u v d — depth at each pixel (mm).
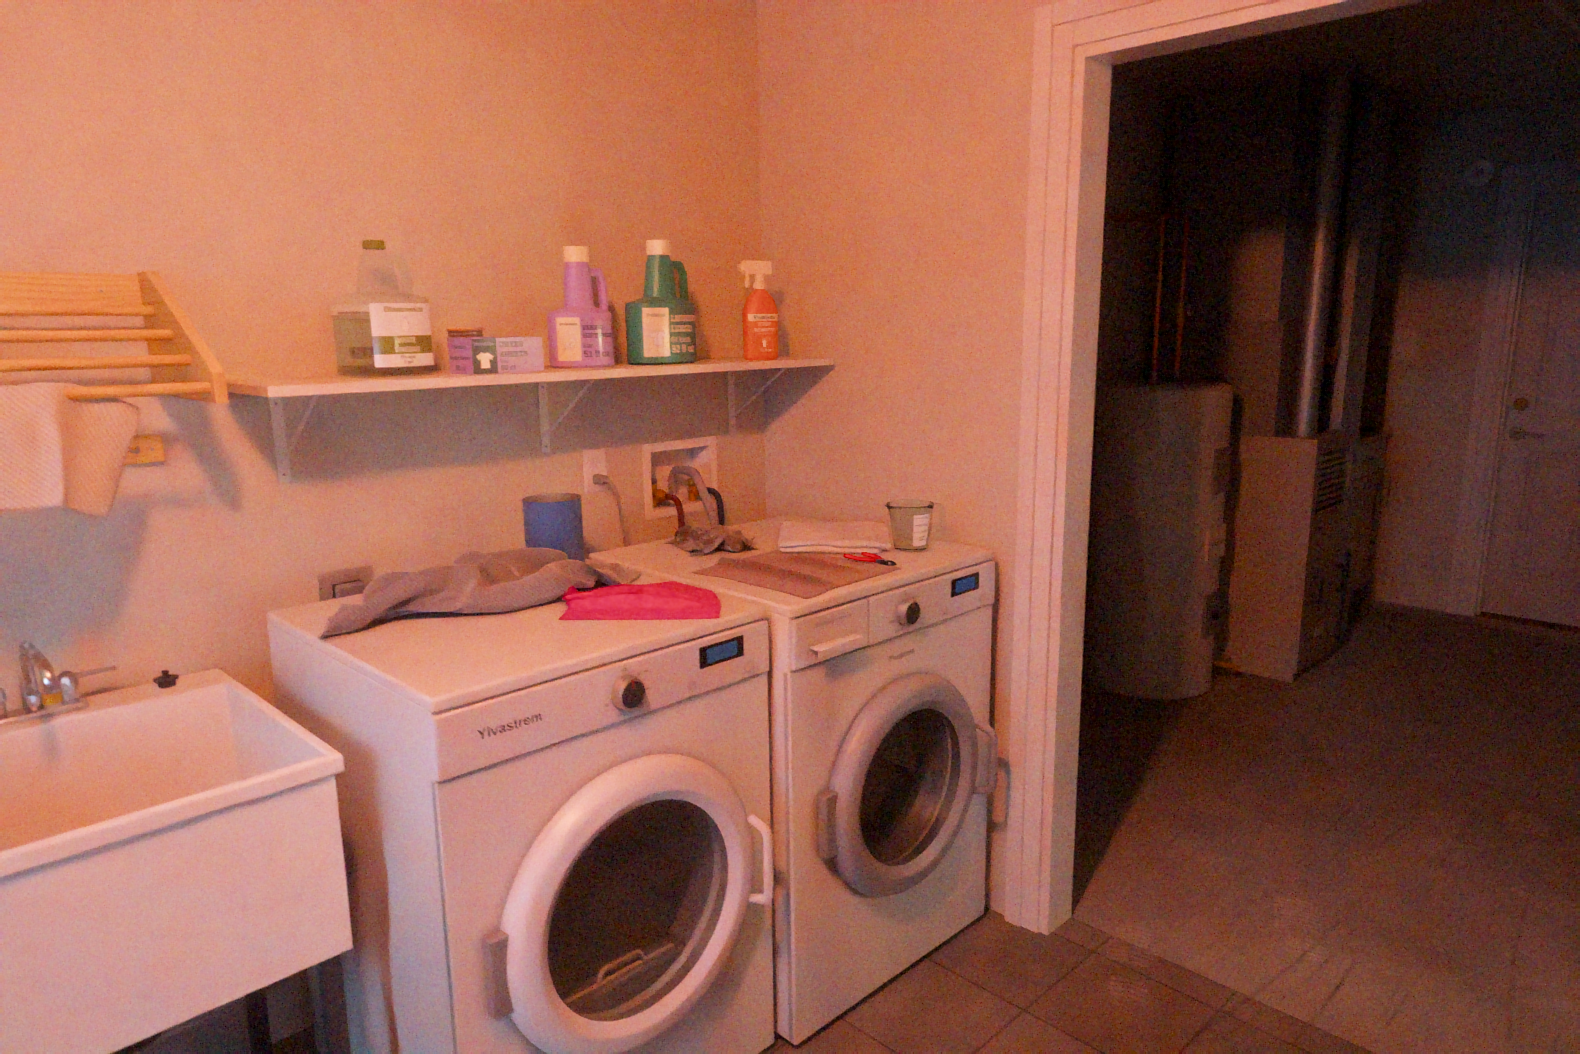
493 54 2308
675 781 1828
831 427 2852
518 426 2475
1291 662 4318
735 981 2085
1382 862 2925
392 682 1620
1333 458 4493
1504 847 3003
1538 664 4527
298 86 2039
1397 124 5154
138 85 1857
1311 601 4308
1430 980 2415
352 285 2160
